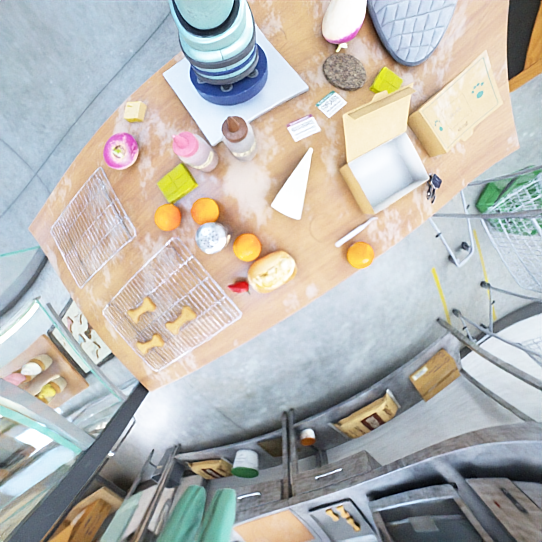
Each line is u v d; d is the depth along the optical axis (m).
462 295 1.462
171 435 1.988
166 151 0.469
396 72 0.394
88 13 1.072
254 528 0.959
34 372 0.475
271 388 1.707
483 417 1.122
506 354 1.296
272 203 0.462
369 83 0.409
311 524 0.929
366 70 0.399
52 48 1.124
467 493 0.785
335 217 0.495
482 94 0.343
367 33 0.376
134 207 0.504
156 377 0.632
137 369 0.630
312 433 1.500
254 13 0.375
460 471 0.755
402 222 0.491
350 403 1.459
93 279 0.557
